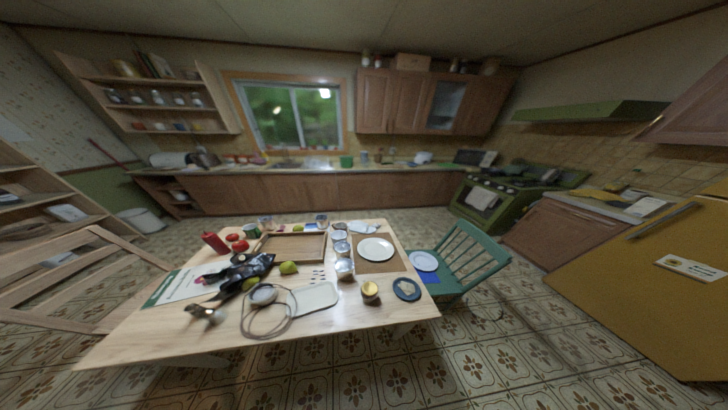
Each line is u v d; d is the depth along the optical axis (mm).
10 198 1129
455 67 1679
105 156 1779
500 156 2320
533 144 1923
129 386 812
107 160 1792
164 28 1324
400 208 2685
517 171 1911
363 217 2404
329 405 769
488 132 2462
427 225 2236
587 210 1175
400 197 2448
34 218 1329
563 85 1635
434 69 1855
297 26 1263
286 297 604
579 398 804
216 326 523
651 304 902
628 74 1276
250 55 1591
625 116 1129
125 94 1654
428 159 2288
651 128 1037
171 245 1767
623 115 1122
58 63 1469
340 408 761
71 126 1564
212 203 2086
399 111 1842
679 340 833
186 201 2086
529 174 1916
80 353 925
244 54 1581
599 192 1310
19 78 1322
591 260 1107
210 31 1353
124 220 1759
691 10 1019
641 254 919
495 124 2352
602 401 796
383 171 2053
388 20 1171
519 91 2019
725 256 717
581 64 1508
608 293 1047
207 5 1061
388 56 1721
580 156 1562
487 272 783
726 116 838
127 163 1952
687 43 1058
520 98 2015
